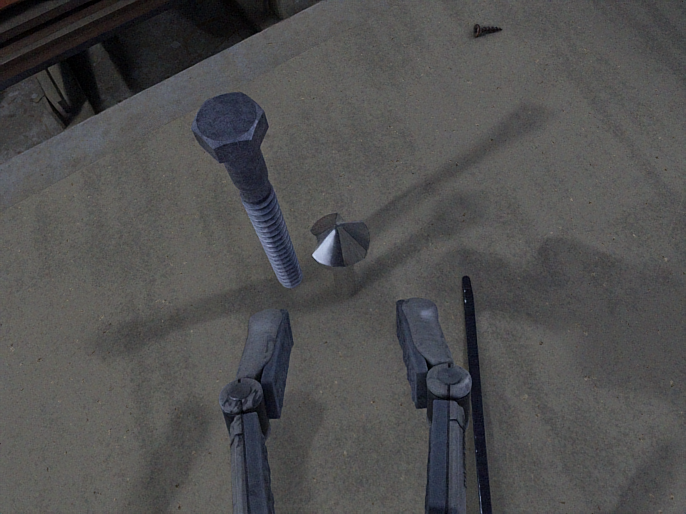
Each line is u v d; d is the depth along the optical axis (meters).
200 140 0.138
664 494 0.193
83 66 1.640
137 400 0.226
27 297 0.254
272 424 0.217
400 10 0.331
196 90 0.336
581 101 0.285
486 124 0.283
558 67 0.298
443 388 0.124
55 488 0.211
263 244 0.199
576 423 0.208
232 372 0.229
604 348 0.221
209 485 0.207
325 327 0.235
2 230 0.274
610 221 0.249
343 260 0.186
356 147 0.282
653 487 0.195
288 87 0.307
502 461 0.203
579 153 0.269
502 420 0.211
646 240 0.243
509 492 0.198
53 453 0.218
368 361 0.226
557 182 0.262
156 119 0.327
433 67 0.306
